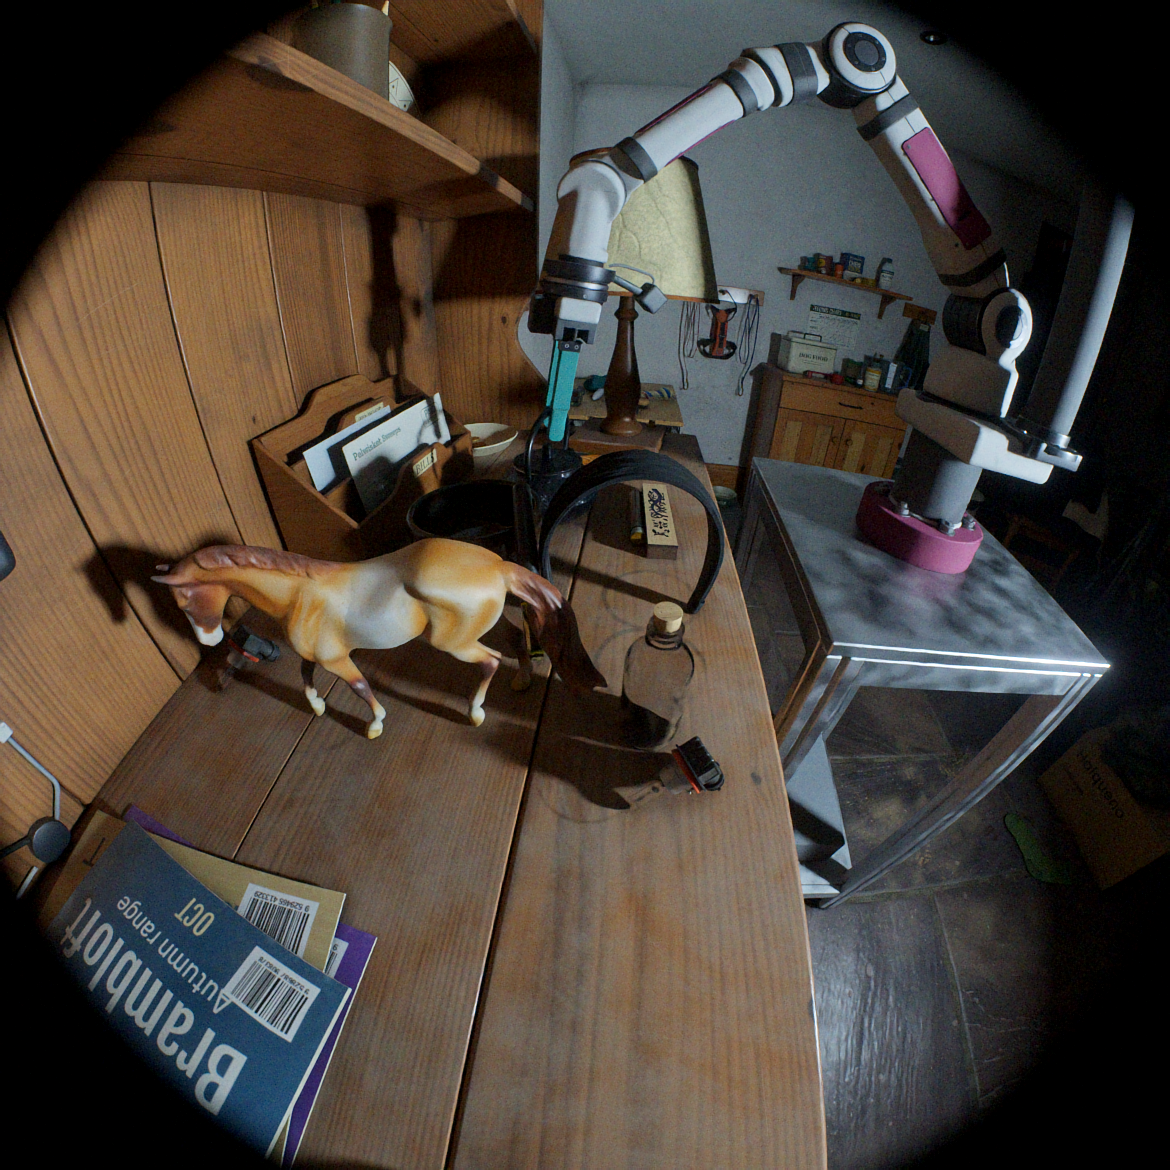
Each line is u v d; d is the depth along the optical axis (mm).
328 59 160
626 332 601
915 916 795
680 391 2331
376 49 173
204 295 242
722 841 222
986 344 331
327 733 264
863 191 1533
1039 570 1714
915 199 280
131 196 147
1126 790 713
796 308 1970
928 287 1754
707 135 272
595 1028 145
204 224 215
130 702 227
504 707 294
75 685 182
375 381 529
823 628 378
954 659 345
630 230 436
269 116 139
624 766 261
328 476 392
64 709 172
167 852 168
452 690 303
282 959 140
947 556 437
